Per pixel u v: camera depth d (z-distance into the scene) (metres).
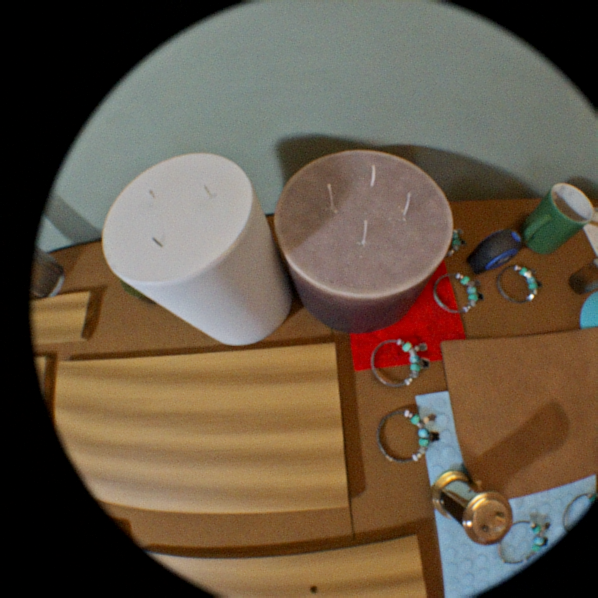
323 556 0.285
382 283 0.272
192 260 0.215
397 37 0.266
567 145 0.418
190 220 0.229
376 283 0.272
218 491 0.309
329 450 0.330
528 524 0.299
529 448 0.338
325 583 0.273
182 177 0.249
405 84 0.319
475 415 0.355
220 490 0.310
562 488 0.320
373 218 0.301
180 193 0.241
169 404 0.345
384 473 0.336
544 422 0.350
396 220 0.300
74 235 0.470
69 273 0.437
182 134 0.340
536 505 0.314
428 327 0.403
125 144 0.332
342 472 0.320
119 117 0.293
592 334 0.385
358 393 0.372
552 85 0.314
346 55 0.281
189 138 0.348
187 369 0.363
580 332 0.392
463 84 0.322
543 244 0.433
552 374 0.375
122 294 0.422
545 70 0.293
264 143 0.376
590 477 0.322
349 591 0.270
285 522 0.313
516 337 0.398
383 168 0.329
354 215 0.302
